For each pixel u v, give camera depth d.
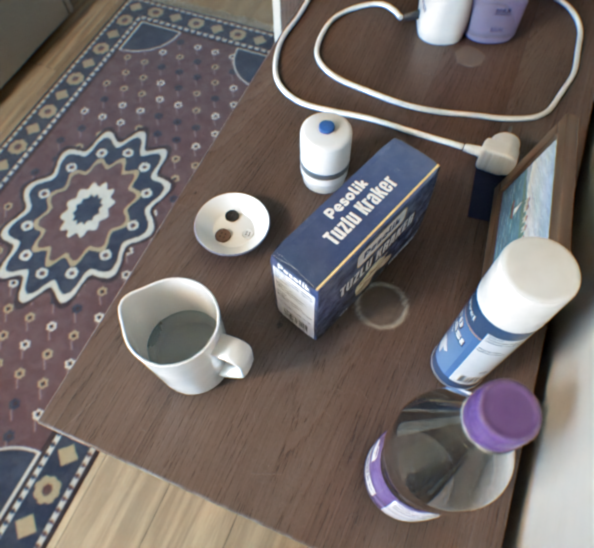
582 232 0.617
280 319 0.568
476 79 0.732
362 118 0.696
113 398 0.530
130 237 1.668
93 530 1.287
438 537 0.468
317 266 0.456
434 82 0.730
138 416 0.522
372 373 0.538
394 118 0.700
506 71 0.738
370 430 0.512
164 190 1.753
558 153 0.501
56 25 2.066
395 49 0.762
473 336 0.423
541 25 0.782
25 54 1.972
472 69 0.741
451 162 0.664
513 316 0.364
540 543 0.434
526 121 0.694
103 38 2.112
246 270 0.596
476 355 0.442
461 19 0.732
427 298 0.577
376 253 0.512
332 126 0.575
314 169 0.602
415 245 0.608
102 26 2.156
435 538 0.468
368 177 0.500
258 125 0.698
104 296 1.573
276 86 0.731
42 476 1.339
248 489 0.489
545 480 0.469
